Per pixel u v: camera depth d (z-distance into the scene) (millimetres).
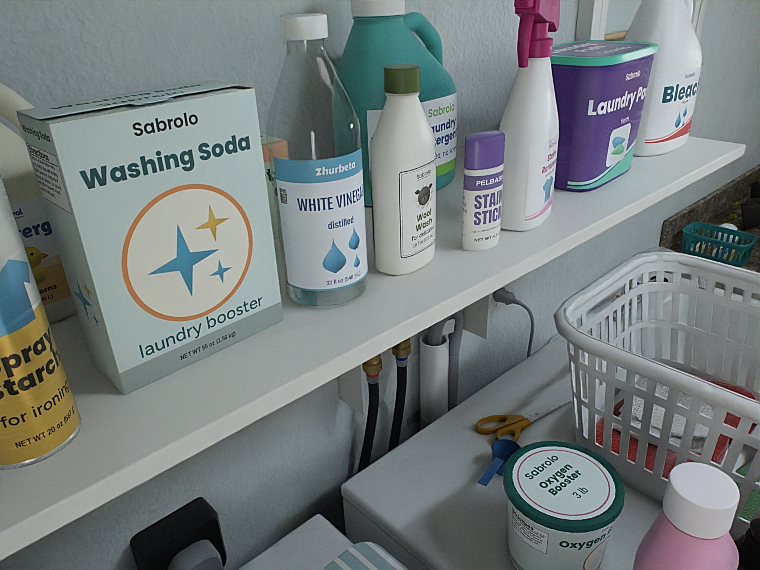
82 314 472
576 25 1204
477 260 658
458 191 862
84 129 388
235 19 727
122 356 454
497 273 629
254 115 472
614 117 808
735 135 2009
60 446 414
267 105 793
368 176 791
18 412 386
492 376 1416
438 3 939
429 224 633
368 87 744
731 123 1950
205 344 504
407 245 616
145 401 459
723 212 2120
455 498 938
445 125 831
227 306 508
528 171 686
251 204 495
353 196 538
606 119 795
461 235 721
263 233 512
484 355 1362
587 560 760
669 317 1747
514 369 1231
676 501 594
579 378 927
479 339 1326
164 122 423
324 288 561
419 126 582
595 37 1201
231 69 744
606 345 847
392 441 1164
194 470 901
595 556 765
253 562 849
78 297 463
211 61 723
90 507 388
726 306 1064
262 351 515
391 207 596
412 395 1221
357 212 549
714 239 1750
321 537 882
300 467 1059
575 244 721
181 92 454
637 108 855
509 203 710
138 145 415
